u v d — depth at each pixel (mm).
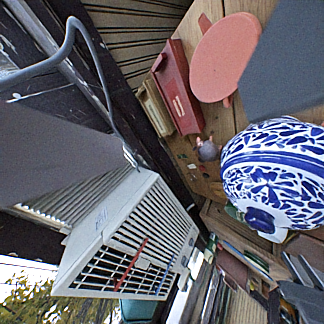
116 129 251
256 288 1636
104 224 222
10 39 198
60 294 163
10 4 175
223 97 150
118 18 287
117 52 291
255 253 394
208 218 540
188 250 411
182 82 185
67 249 224
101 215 259
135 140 289
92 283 190
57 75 244
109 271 215
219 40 116
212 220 522
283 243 281
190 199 608
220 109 209
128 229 230
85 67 202
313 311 170
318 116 135
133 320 278
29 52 214
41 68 111
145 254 254
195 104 216
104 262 207
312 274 201
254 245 382
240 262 665
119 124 255
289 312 3197
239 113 192
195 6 141
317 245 198
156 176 265
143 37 344
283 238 219
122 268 235
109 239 191
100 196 328
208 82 150
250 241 396
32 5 154
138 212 231
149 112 316
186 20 156
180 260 373
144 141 349
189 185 608
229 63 122
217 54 124
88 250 187
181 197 529
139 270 264
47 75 233
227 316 1720
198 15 145
